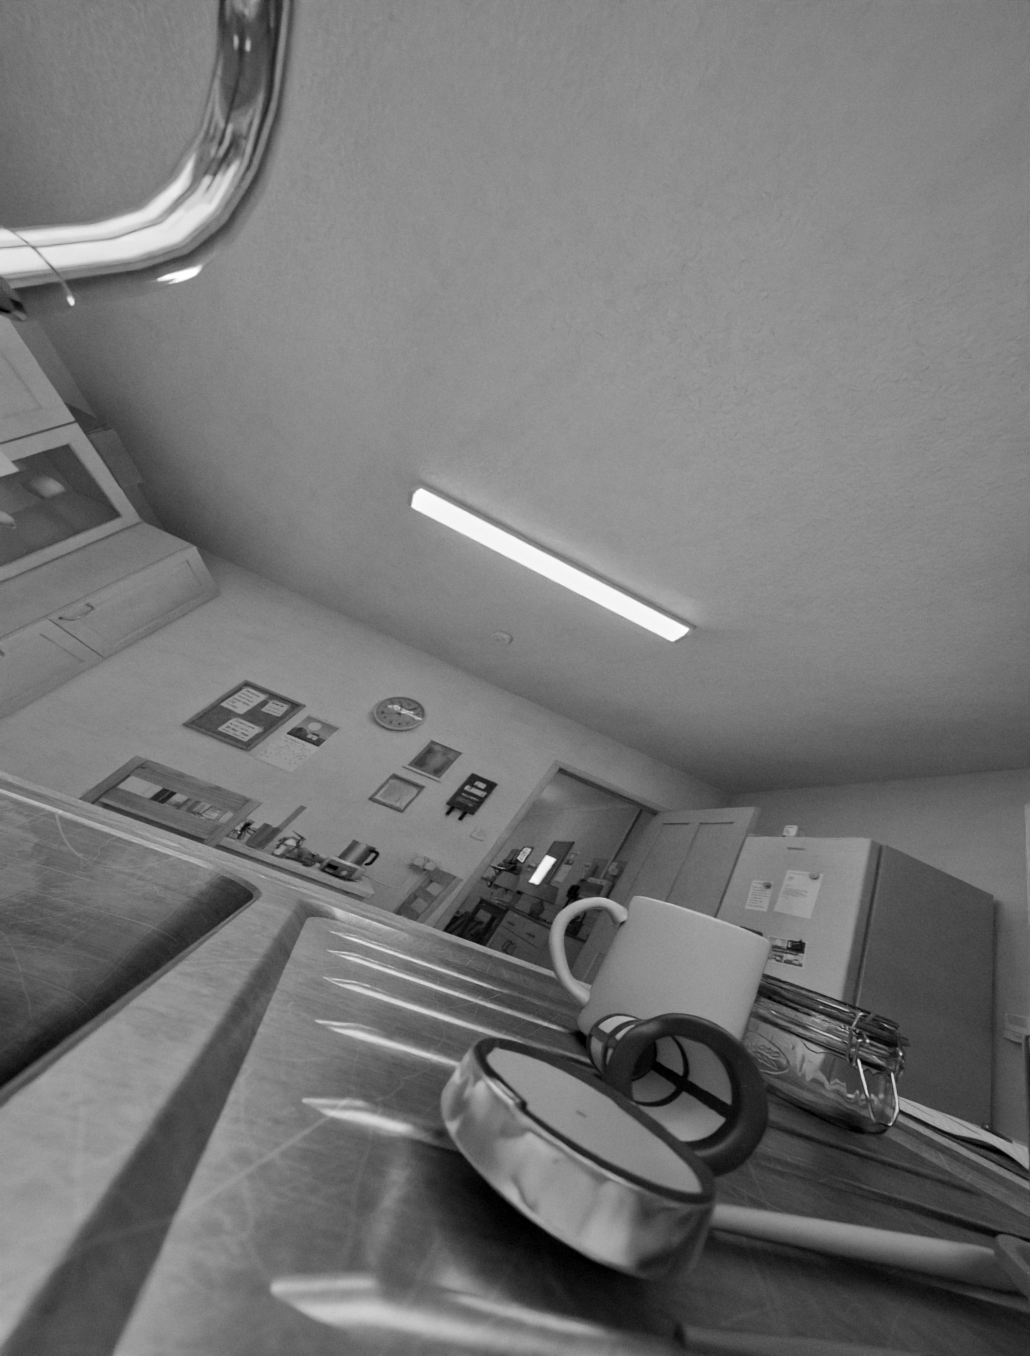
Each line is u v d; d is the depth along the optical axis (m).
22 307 0.151
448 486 1.620
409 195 0.940
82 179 1.131
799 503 1.236
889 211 0.747
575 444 1.308
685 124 0.740
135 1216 0.055
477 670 2.961
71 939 0.247
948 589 1.310
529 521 1.636
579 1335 0.064
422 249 1.016
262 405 1.583
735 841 2.279
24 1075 0.071
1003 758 1.906
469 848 2.574
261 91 0.159
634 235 0.878
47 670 2.085
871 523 1.216
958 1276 0.122
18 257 0.144
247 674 2.552
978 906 1.592
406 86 0.808
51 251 0.150
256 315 1.293
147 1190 0.059
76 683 2.256
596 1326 0.066
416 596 2.385
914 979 1.370
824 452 1.102
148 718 2.300
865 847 1.540
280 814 2.325
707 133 0.741
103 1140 0.062
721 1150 0.127
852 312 0.869
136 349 1.554
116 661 2.356
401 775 2.612
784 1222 0.111
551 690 2.843
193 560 2.285
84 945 0.248
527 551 1.694
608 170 0.814
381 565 2.235
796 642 1.716
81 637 2.093
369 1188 0.079
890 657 1.620
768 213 0.794
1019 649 1.407
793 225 0.797
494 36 0.728
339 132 0.892
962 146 0.672
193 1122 0.075
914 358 0.896
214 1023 0.102
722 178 0.777
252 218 1.078
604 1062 0.166
